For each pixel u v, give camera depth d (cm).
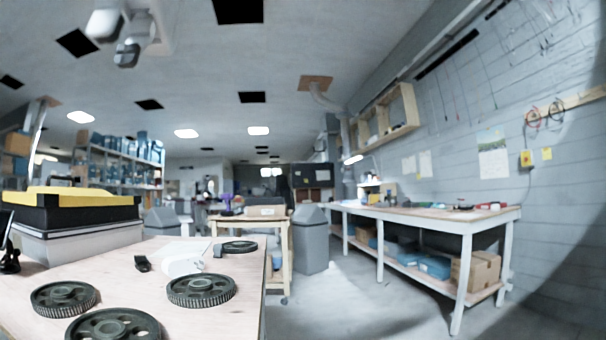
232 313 23.8
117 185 355.1
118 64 10.9
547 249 72.9
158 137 636.2
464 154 162.4
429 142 213.2
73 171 256.5
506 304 93.2
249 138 743.2
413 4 170.5
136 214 58.6
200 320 21.2
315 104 473.4
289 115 539.0
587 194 45.8
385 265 243.1
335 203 373.2
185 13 177.7
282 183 366.7
